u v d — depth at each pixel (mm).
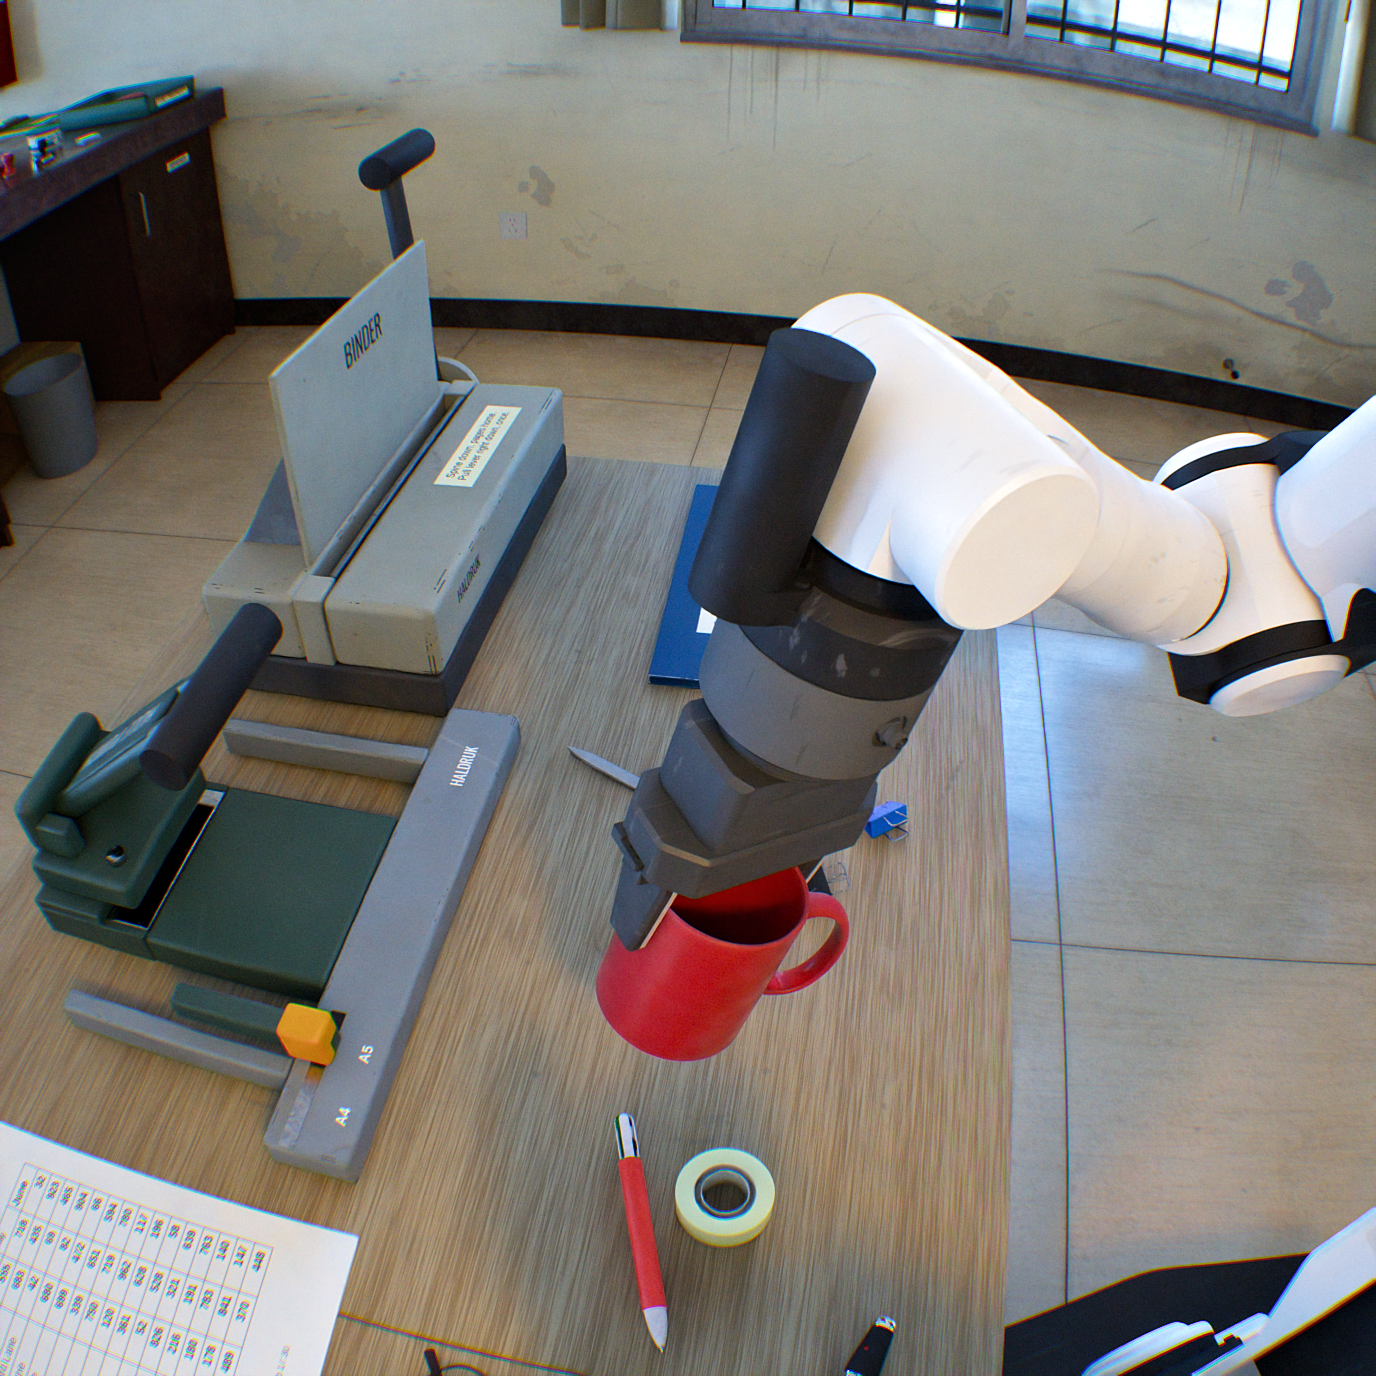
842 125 2736
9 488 2634
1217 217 2682
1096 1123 1383
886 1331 501
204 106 2763
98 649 2109
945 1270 543
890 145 2750
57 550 2394
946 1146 604
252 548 862
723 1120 619
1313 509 456
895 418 337
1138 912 1664
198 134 2831
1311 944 1599
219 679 584
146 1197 546
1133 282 2869
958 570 323
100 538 2430
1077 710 2027
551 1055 649
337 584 825
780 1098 630
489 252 3142
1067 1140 1365
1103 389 3101
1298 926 1628
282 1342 490
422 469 955
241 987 672
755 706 403
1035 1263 1229
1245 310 2842
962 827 797
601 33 2651
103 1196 541
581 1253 551
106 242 2651
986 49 2563
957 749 859
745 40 2598
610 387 2987
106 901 663
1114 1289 1042
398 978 653
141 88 2752
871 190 2847
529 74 2754
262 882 703
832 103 2698
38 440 2563
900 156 2766
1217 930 1631
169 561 2351
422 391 1016
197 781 734
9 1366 444
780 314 3144
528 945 712
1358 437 424
